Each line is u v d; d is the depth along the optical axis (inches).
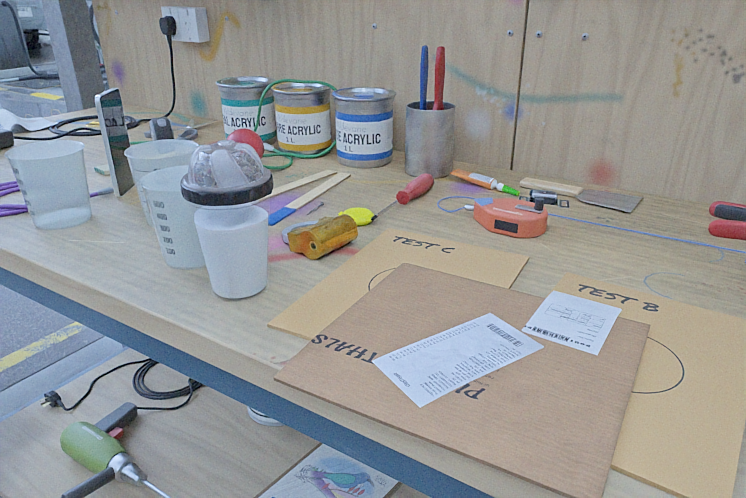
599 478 16.32
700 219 33.70
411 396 19.50
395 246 30.30
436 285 26.19
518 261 28.66
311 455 54.01
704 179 36.01
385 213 34.85
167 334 24.81
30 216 34.72
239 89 45.49
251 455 54.25
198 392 62.40
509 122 41.44
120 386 63.41
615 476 16.72
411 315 23.92
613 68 36.51
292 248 30.02
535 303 24.73
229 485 51.13
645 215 34.30
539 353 21.51
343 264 28.48
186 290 26.57
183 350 24.57
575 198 36.92
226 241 24.04
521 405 18.94
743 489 16.32
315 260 29.24
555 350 21.68
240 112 46.36
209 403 60.80
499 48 39.93
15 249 30.62
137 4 57.94
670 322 23.66
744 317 24.27
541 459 16.98
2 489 51.04
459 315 23.90
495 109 41.66
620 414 18.56
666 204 35.87
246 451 54.70
